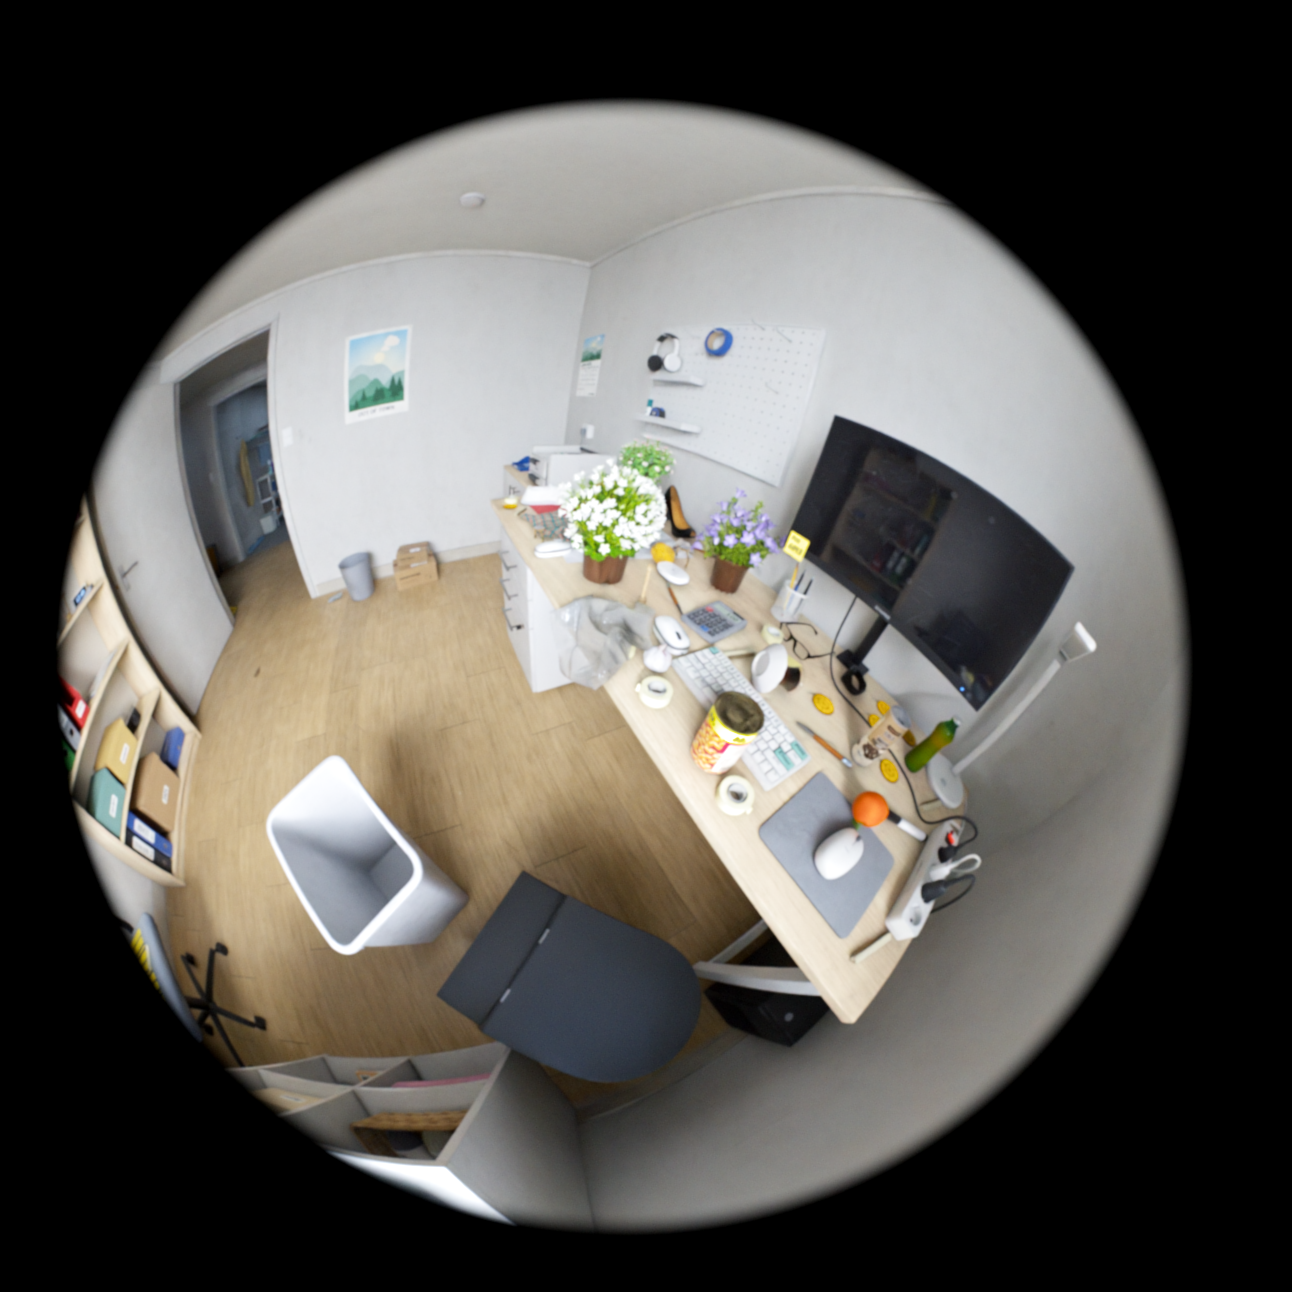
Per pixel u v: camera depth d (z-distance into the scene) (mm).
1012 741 385
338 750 1020
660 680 566
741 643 718
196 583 786
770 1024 381
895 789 476
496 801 1063
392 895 719
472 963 416
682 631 664
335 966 451
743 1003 470
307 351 594
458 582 1991
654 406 1129
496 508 1122
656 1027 358
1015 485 261
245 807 659
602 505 602
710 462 1037
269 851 608
